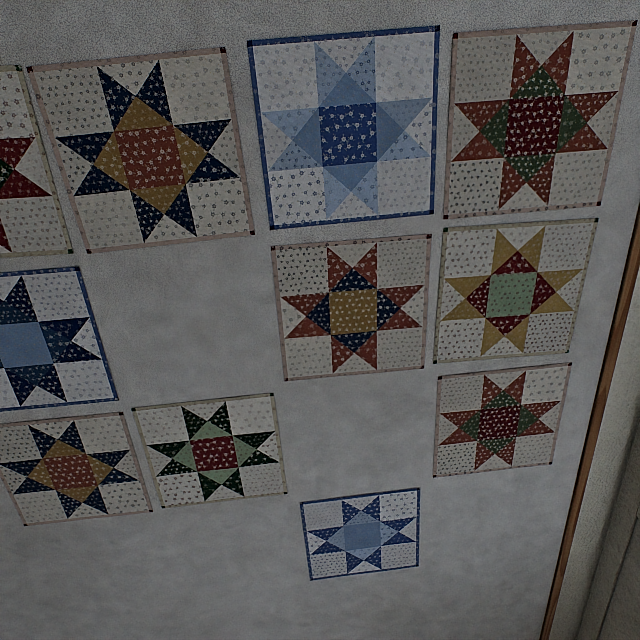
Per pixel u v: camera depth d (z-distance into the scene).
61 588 1.048
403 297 0.802
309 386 0.867
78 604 1.075
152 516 0.976
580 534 1.157
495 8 0.628
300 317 0.802
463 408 0.918
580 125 0.702
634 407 0.991
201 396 0.857
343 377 0.865
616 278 0.822
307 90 0.651
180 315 0.783
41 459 0.887
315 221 0.732
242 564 1.063
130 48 0.613
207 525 1.000
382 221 0.742
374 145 0.690
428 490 1.010
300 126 0.670
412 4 0.618
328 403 0.888
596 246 0.792
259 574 1.083
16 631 1.098
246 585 1.096
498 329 0.845
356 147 0.689
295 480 0.966
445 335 0.843
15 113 0.633
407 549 1.086
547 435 0.968
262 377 0.850
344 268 0.770
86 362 0.805
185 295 0.769
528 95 0.677
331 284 0.781
